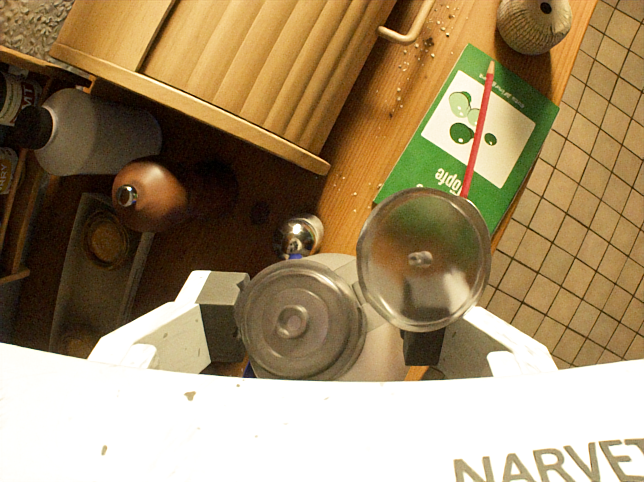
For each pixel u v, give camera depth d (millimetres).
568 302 1207
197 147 405
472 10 359
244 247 412
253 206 406
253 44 249
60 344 422
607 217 1158
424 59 371
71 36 241
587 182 1155
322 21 266
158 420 52
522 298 1224
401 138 383
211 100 253
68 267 411
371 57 377
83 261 434
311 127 311
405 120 381
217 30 239
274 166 399
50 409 51
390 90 379
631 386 50
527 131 353
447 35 364
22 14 280
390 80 378
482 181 364
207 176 349
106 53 228
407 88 377
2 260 345
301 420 53
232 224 411
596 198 1156
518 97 350
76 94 272
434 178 369
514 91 350
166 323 86
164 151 410
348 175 393
